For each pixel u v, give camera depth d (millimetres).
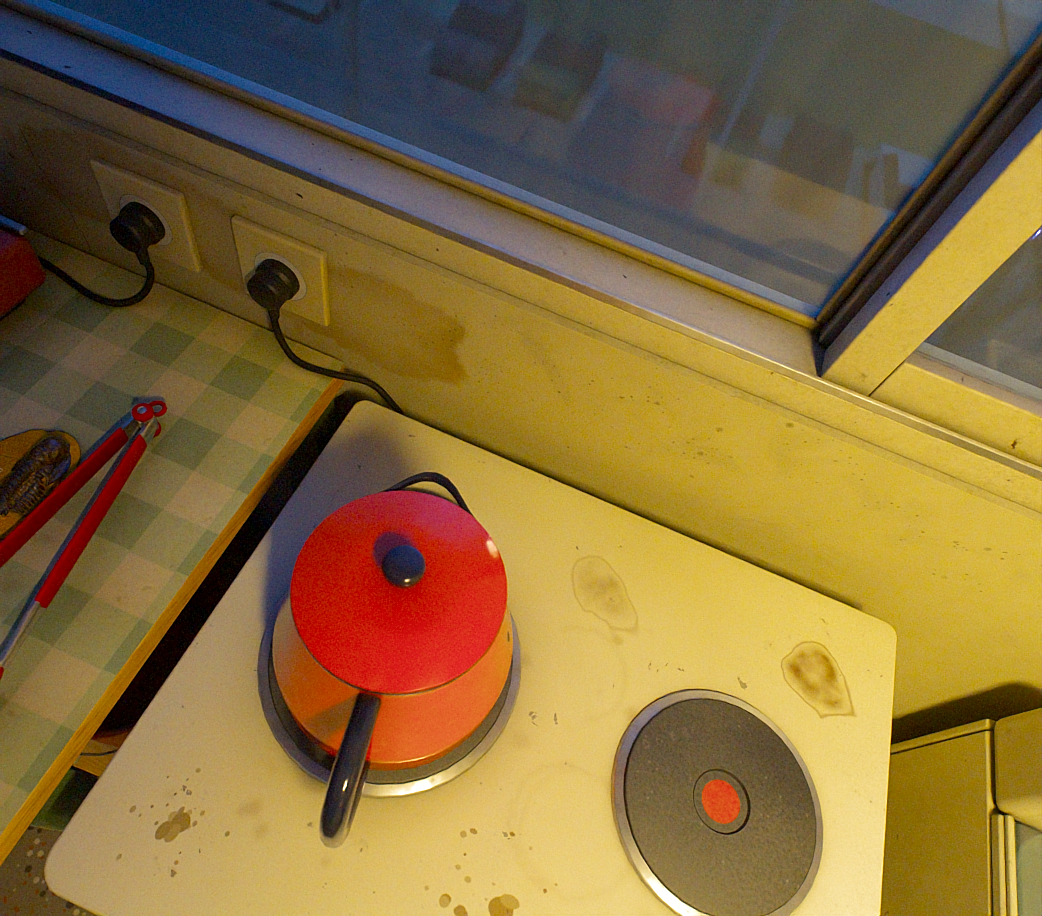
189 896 422
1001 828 602
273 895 429
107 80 538
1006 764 624
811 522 596
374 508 413
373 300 580
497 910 444
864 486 539
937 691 735
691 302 518
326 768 465
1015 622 599
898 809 735
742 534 646
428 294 551
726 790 503
